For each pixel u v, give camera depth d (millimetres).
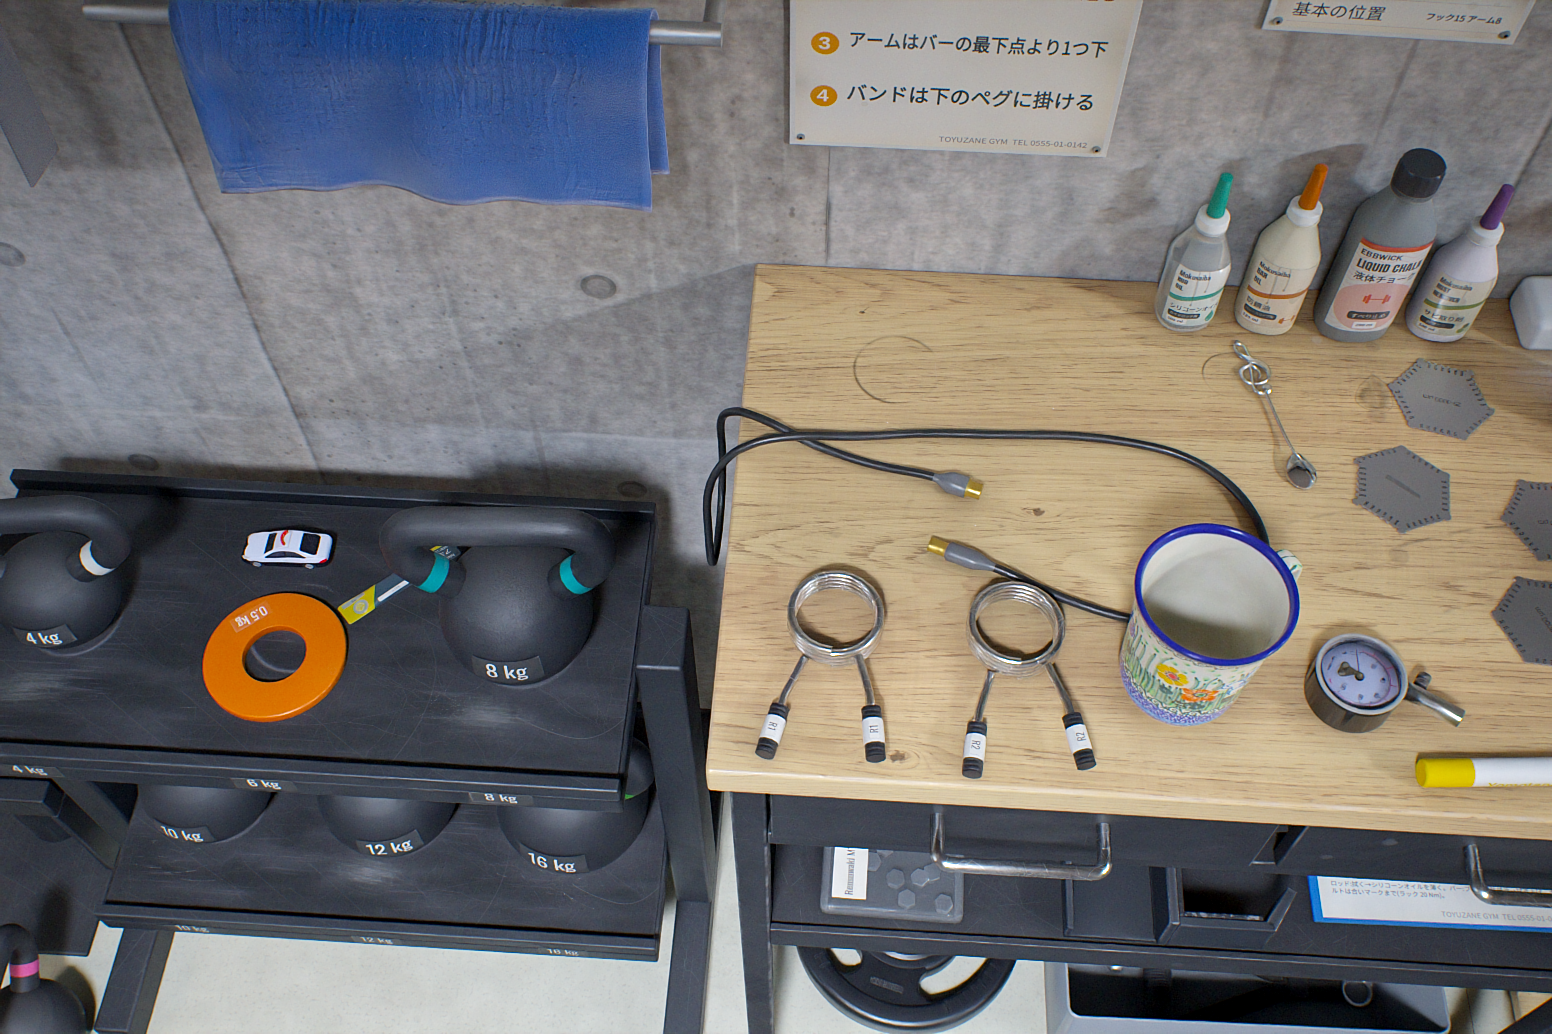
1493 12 936
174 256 1209
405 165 987
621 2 975
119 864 1588
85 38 1028
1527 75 978
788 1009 1704
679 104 1043
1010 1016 1699
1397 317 1137
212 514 1344
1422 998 1589
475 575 1184
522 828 1495
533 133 953
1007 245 1138
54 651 1271
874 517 1043
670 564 1558
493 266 1194
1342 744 952
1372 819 938
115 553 1193
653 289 1205
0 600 1215
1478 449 1073
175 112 1079
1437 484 1055
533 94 929
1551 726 958
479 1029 1693
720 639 993
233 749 1223
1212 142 1041
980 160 1069
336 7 901
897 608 1005
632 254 1173
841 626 998
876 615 980
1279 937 1271
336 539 1330
